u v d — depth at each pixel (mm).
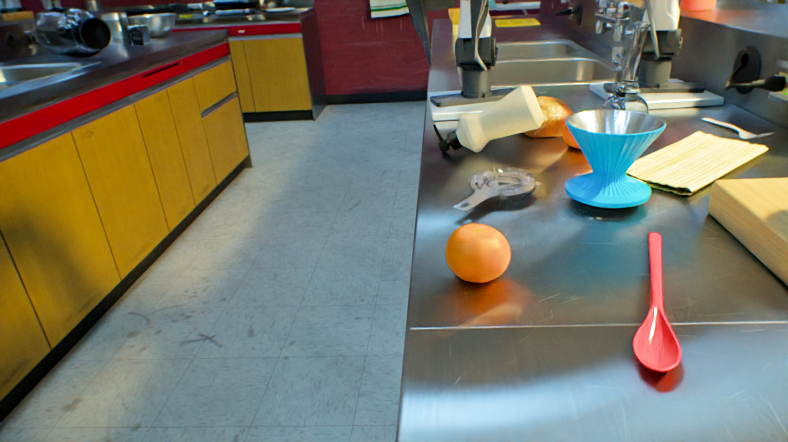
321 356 1831
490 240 505
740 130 912
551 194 717
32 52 2524
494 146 917
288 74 4578
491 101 1145
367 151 3876
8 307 1601
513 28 2542
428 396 391
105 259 2062
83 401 1692
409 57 5079
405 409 381
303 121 4758
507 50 2078
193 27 4439
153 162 2422
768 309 465
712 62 1170
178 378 1767
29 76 2191
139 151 2313
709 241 580
